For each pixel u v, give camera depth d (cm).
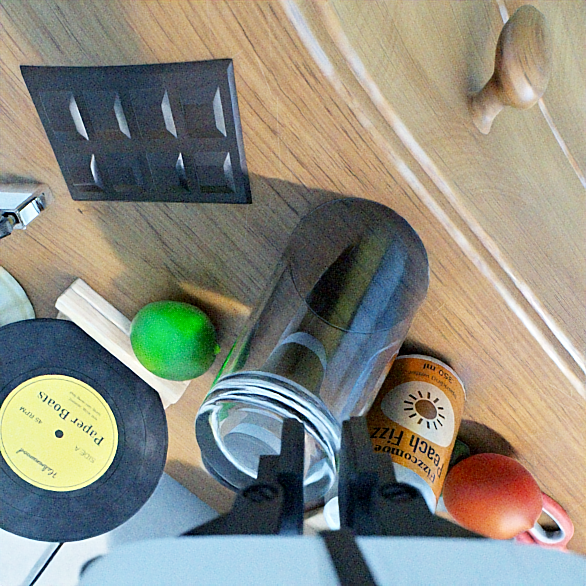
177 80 26.5
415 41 27.9
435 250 28.4
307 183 28.2
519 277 29.2
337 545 9.5
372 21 25.8
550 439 35.1
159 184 30.8
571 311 32.0
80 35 27.4
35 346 40.3
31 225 38.1
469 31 31.5
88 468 42.7
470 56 31.2
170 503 61.4
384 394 31.6
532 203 32.5
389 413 30.3
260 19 23.9
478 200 28.5
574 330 31.6
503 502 33.4
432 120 27.5
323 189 28.2
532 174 33.4
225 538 10.3
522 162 32.9
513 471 34.0
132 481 43.9
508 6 34.5
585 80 40.4
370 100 25.3
